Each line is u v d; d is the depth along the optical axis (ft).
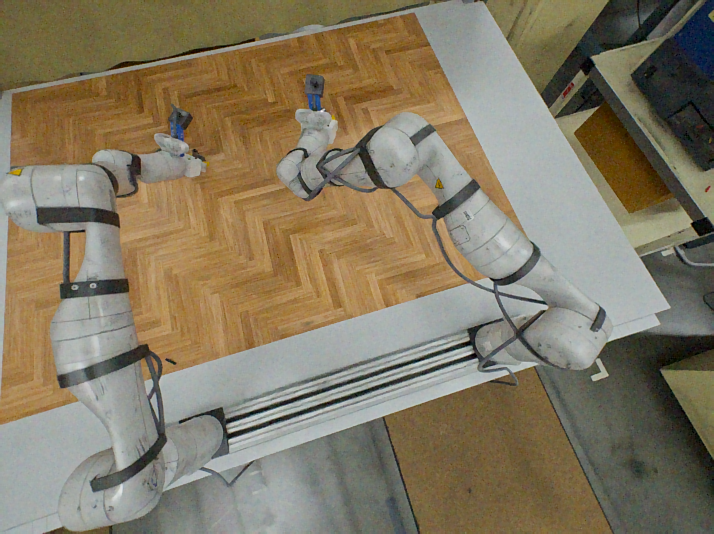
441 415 5.069
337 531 4.601
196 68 3.599
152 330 2.691
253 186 3.133
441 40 3.772
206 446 2.102
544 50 5.237
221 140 3.299
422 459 4.876
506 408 5.110
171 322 2.713
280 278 2.842
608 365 5.347
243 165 3.208
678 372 4.849
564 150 3.299
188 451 1.876
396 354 2.589
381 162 1.500
